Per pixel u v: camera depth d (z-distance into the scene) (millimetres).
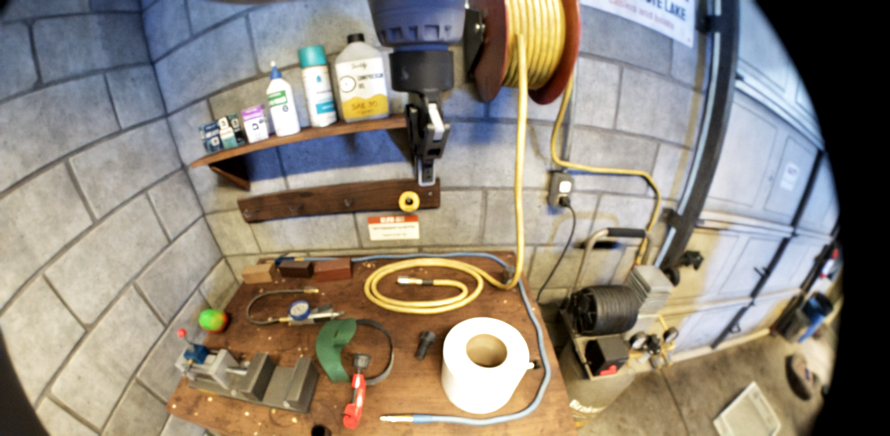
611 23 358
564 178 628
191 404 511
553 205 684
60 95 282
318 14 480
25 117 210
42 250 318
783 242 433
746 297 709
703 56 283
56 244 356
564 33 265
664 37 314
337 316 701
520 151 377
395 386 524
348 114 552
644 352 544
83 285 436
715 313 841
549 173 675
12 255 239
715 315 850
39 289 310
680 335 988
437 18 186
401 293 741
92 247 463
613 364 538
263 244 971
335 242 928
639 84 434
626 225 713
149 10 412
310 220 883
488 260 807
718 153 373
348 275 809
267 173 785
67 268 389
